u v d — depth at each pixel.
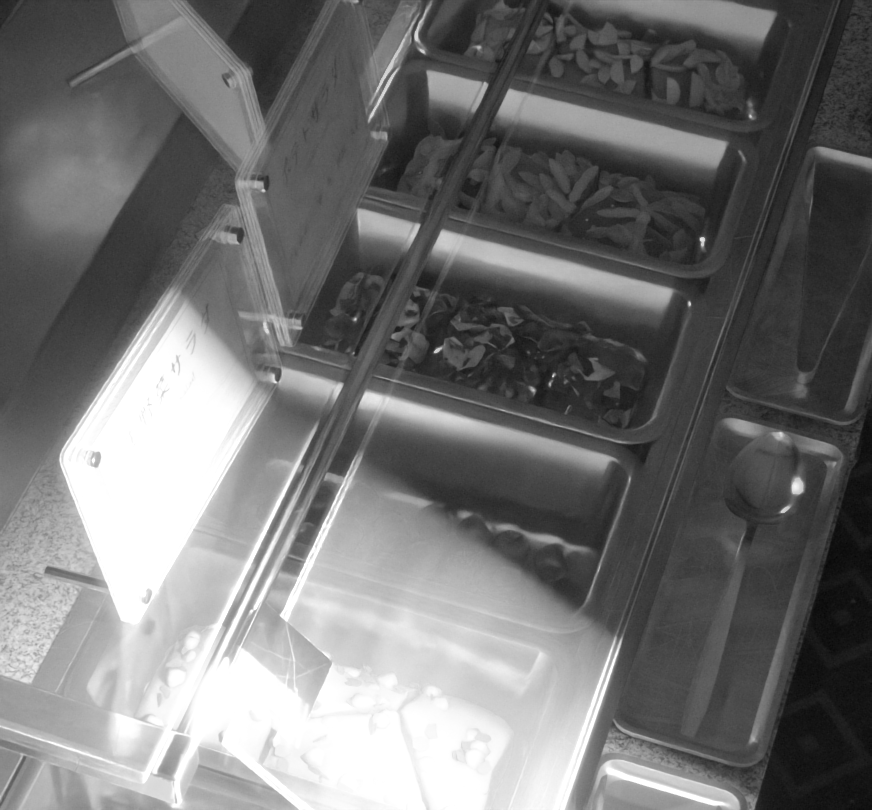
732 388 1.672
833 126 1.876
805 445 1.645
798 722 2.487
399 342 1.749
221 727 1.521
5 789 1.455
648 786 1.461
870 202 1.814
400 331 1.755
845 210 1.807
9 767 1.466
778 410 1.674
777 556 1.583
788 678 1.520
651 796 1.456
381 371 1.686
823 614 2.582
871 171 1.836
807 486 1.624
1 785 1.457
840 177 1.832
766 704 1.500
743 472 1.621
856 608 2.588
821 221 1.799
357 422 1.699
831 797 2.426
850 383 1.688
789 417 1.670
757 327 1.723
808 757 2.458
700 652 1.530
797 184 1.818
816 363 1.681
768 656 1.528
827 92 1.904
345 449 1.723
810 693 2.512
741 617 1.549
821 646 2.554
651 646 1.532
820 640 2.559
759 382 1.688
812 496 1.618
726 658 1.527
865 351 1.707
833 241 1.785
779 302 1.741
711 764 1.476
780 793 2.428
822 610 2.586
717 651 1.517
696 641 1.535
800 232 1.791
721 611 1.532
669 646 1.533
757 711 1.499
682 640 1.536
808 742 2.471
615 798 1.455
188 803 1.471
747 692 1.509
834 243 1.783
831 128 1.875
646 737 1.475
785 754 2.460
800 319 1.708
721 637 1.522
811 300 1.743
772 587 1.565
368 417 1.692
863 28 1.959
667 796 1.456
